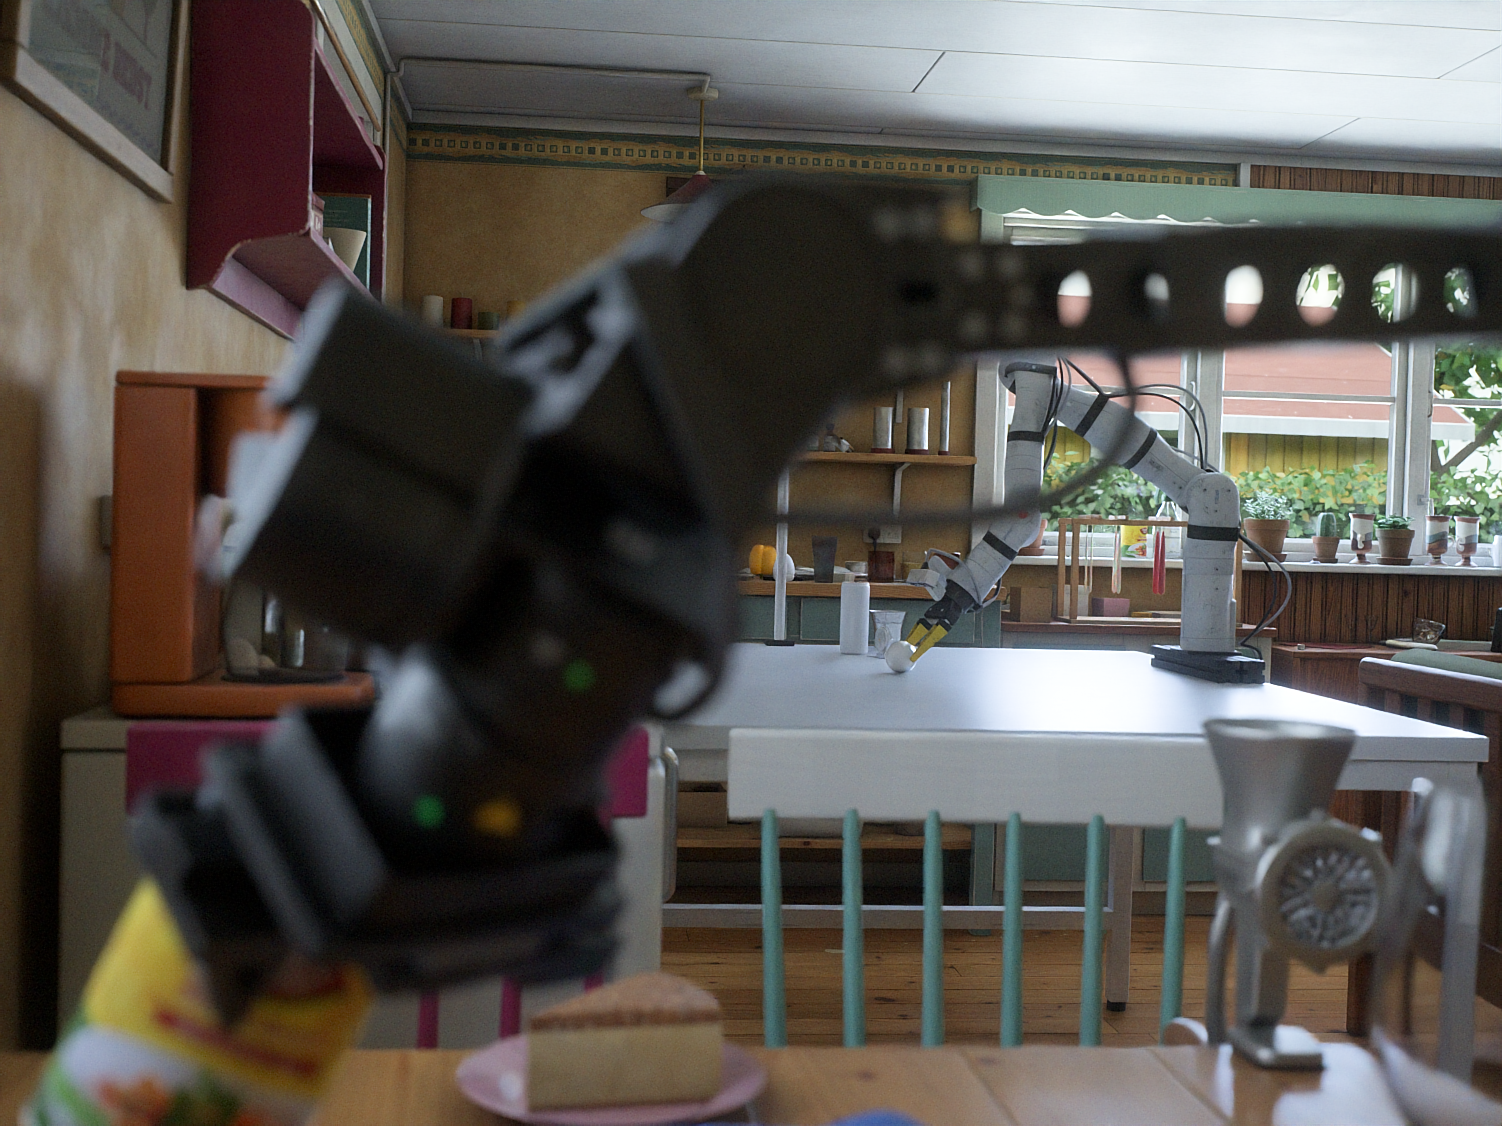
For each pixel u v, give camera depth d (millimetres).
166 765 1362
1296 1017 3786
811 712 2395
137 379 1577
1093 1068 987
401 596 396
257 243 2269
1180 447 5224
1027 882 4679
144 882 1579
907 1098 926
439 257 4871
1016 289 455
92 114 1680
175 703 1588
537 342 462
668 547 434
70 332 1689
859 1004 1412
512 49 4190
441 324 4768
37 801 1621
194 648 1611
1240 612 4726
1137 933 4543
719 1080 895
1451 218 5075
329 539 388
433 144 4860
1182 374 5219
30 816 1601
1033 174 5042
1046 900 4737
